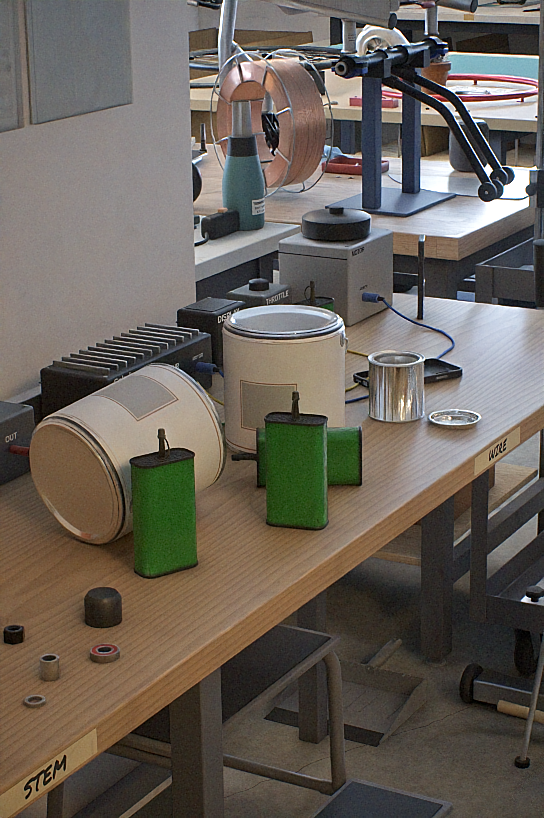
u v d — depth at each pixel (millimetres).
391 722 3425
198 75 8218
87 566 1935
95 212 2609
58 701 1628
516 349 2739
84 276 2606
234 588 1871
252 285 2785
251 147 3391
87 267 2610
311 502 2016
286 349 2219
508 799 3149
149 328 2549
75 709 1613
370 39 6136
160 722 2418
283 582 1885
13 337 2479
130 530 1972
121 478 1917
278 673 2556
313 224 2889
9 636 1745
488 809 3117
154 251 2758
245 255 3298
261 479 2153
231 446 2300
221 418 2430
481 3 8274
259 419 2253
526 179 3902
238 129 3385
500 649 3738
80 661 1708
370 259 2910
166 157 2752
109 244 2650
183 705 1842
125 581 1894
